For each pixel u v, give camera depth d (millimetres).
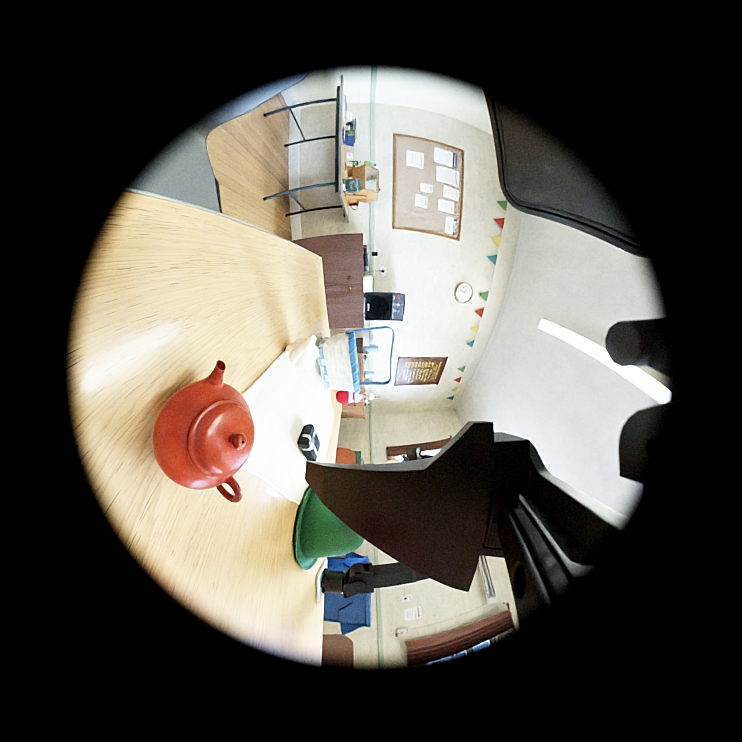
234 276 96
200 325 70
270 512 117
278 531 115
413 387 2547
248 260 109
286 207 842
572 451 554
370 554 961
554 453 750
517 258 1115
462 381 2522
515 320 1424
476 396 2368
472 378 2477
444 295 1582
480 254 1212
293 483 193
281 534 117
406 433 2584
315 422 350
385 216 1047
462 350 2090
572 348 677
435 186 780
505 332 1640
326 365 361
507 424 1560
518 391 1427
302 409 278
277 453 170
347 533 176
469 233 1076
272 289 167
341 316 1299
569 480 475
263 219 640
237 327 114
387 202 948
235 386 113
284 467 179
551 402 917
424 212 987
